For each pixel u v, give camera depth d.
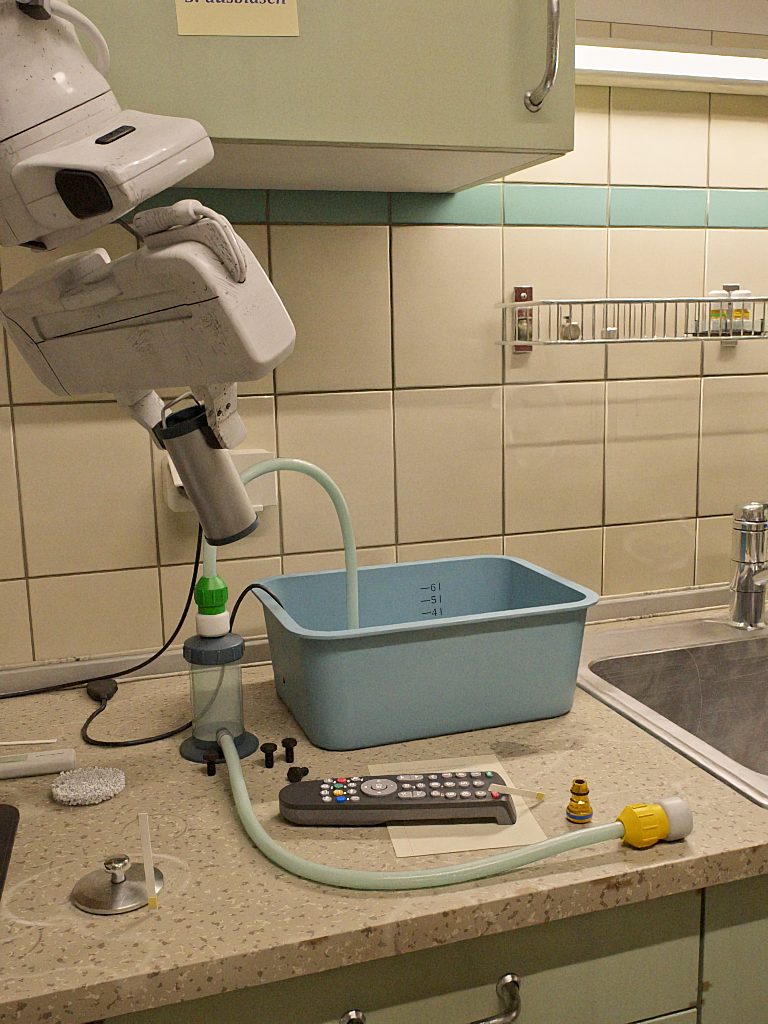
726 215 1.412
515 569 1.256
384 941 0.728
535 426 1.375
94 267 0.583
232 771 0.924
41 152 0.485
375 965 0.763
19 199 0.496
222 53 0.878
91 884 0.769
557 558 1.419
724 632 1.376
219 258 0.495
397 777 0.900
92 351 0.582
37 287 0.561
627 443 1.423
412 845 0.832
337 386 1.280
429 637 1.015
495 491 1.372
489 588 1.286
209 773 0.970
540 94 0.952
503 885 0.771
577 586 1.129
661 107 1.355
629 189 1.360
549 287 1.347
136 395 0.608
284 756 1.013
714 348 1.442
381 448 1.312
